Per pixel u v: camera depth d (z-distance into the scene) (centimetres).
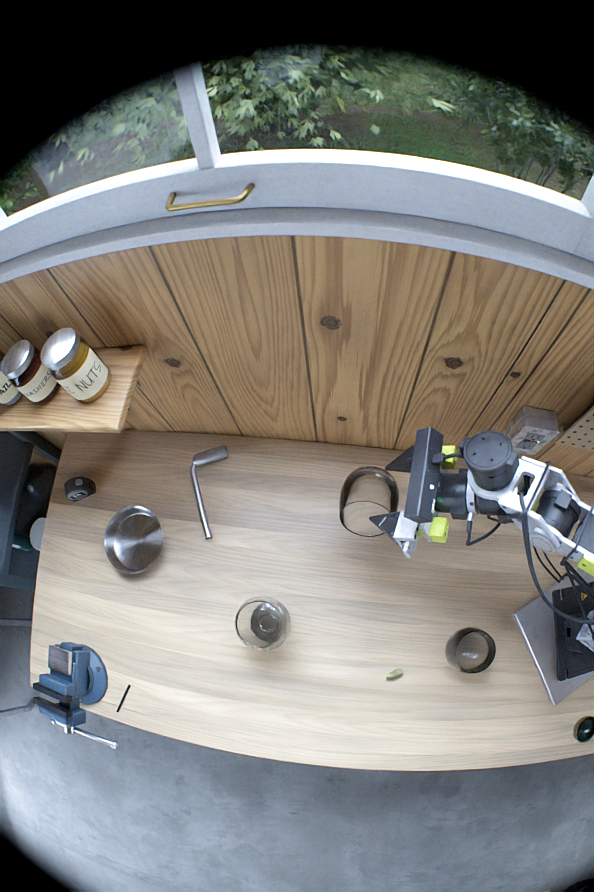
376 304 47.8
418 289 43.9
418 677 81.2
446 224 35.7
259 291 47.2
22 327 51.8
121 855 139.0
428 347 55.1
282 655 83.1
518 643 82.0
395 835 144.9
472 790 149.4
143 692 81.1
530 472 49.3
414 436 85.3
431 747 77.1
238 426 90.1
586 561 45.4
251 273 43.9
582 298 37.9
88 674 79.0
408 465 65.8
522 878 130.5
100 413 56.6
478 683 80.3
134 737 158.7
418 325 50.7
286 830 147.0
